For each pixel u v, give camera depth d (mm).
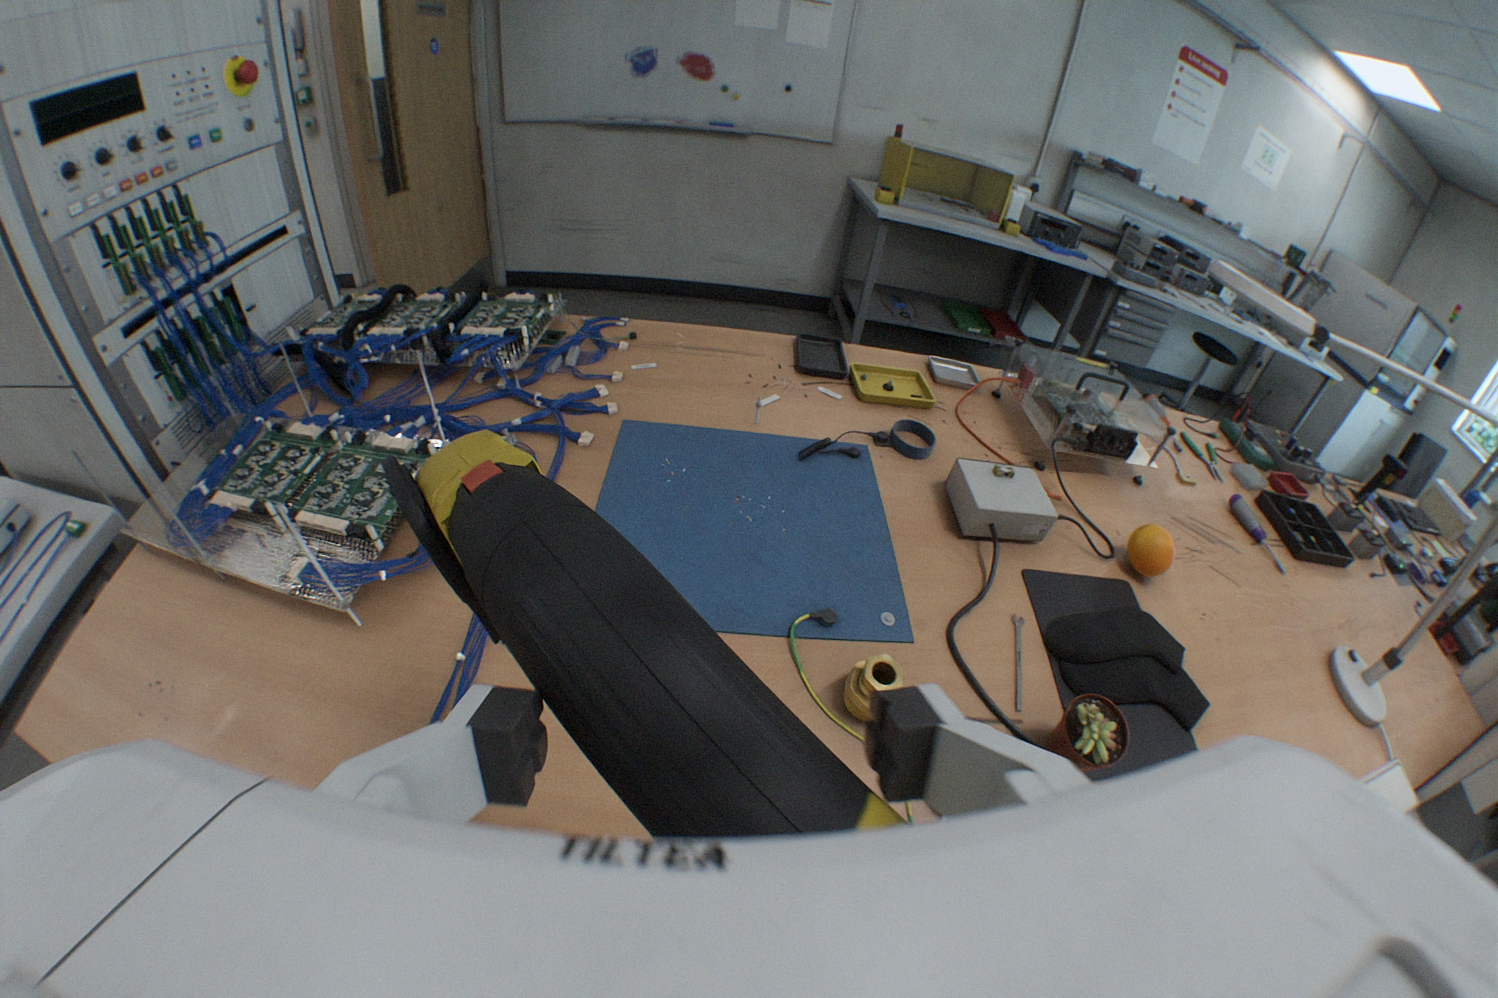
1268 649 479
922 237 2605
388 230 1711
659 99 2160
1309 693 425
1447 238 1517
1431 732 351
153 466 482
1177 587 550
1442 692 400
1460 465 1611
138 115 328
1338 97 1481
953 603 506
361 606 419
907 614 489
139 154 352
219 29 397
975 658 459
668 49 1994
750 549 530
